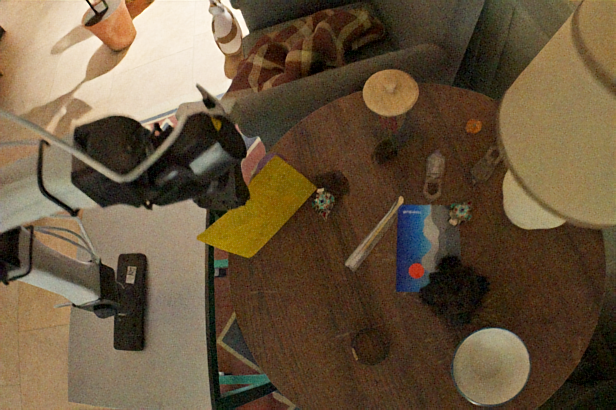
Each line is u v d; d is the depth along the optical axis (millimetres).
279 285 625
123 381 453
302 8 1472
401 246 674
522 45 1014
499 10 1073
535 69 412
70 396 411
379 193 739
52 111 1749
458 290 598
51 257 339
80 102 1789
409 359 552
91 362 461
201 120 319
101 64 1971
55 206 252
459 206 707
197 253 613
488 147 800
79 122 1703
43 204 242
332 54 1171
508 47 1094
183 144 309
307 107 997
